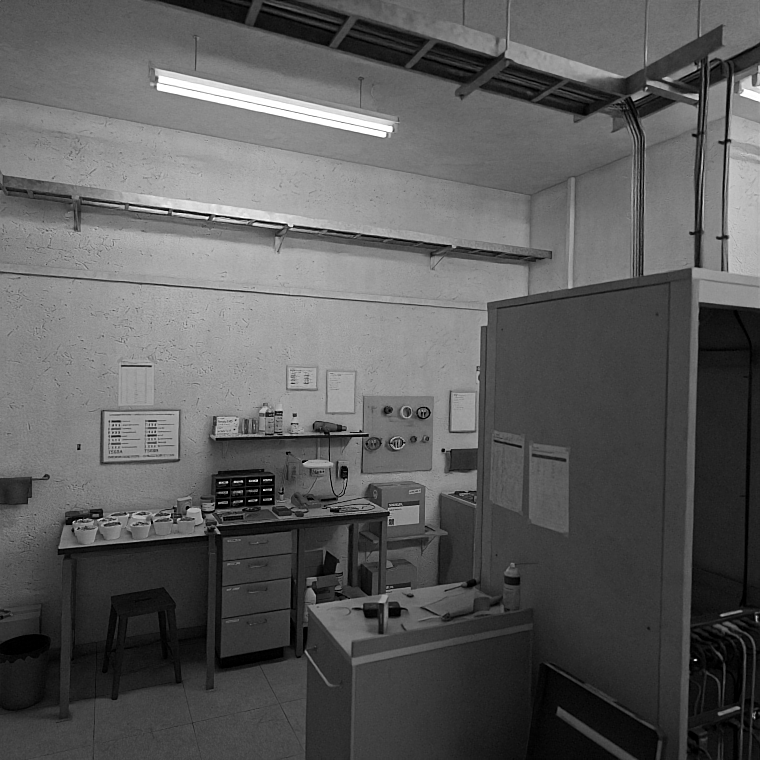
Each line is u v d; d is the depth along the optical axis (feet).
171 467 12.754
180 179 12.727
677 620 5.373
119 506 12.333
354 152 13.736
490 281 16.166
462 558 14.590
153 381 12.567
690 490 5.334
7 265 11.363
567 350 6.705
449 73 6.423
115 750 9.100
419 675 6.270
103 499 12.203
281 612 11.913
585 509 6.413
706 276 5.370
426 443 15.344
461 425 15.771
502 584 7.721
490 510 7.995
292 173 13.768
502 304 7.819
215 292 13.079
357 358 14.544
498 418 7.859
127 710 10.169
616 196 13.866
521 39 8.984
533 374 7.231
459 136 12.679
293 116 9.898
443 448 15.568
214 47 9.402
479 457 8.251
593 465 6.319
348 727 6.005
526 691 6.878
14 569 11.558
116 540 10.251
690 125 11.876
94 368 12.089
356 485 14.593
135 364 12.412
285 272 13.740
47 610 11.810
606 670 6.110
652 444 5.643
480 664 6.598
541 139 12.741
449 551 15.142
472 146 13.216
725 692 6.875
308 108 9.903
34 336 11.631
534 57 6.089
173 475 12.775
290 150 13.703
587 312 6.435
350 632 6.526
